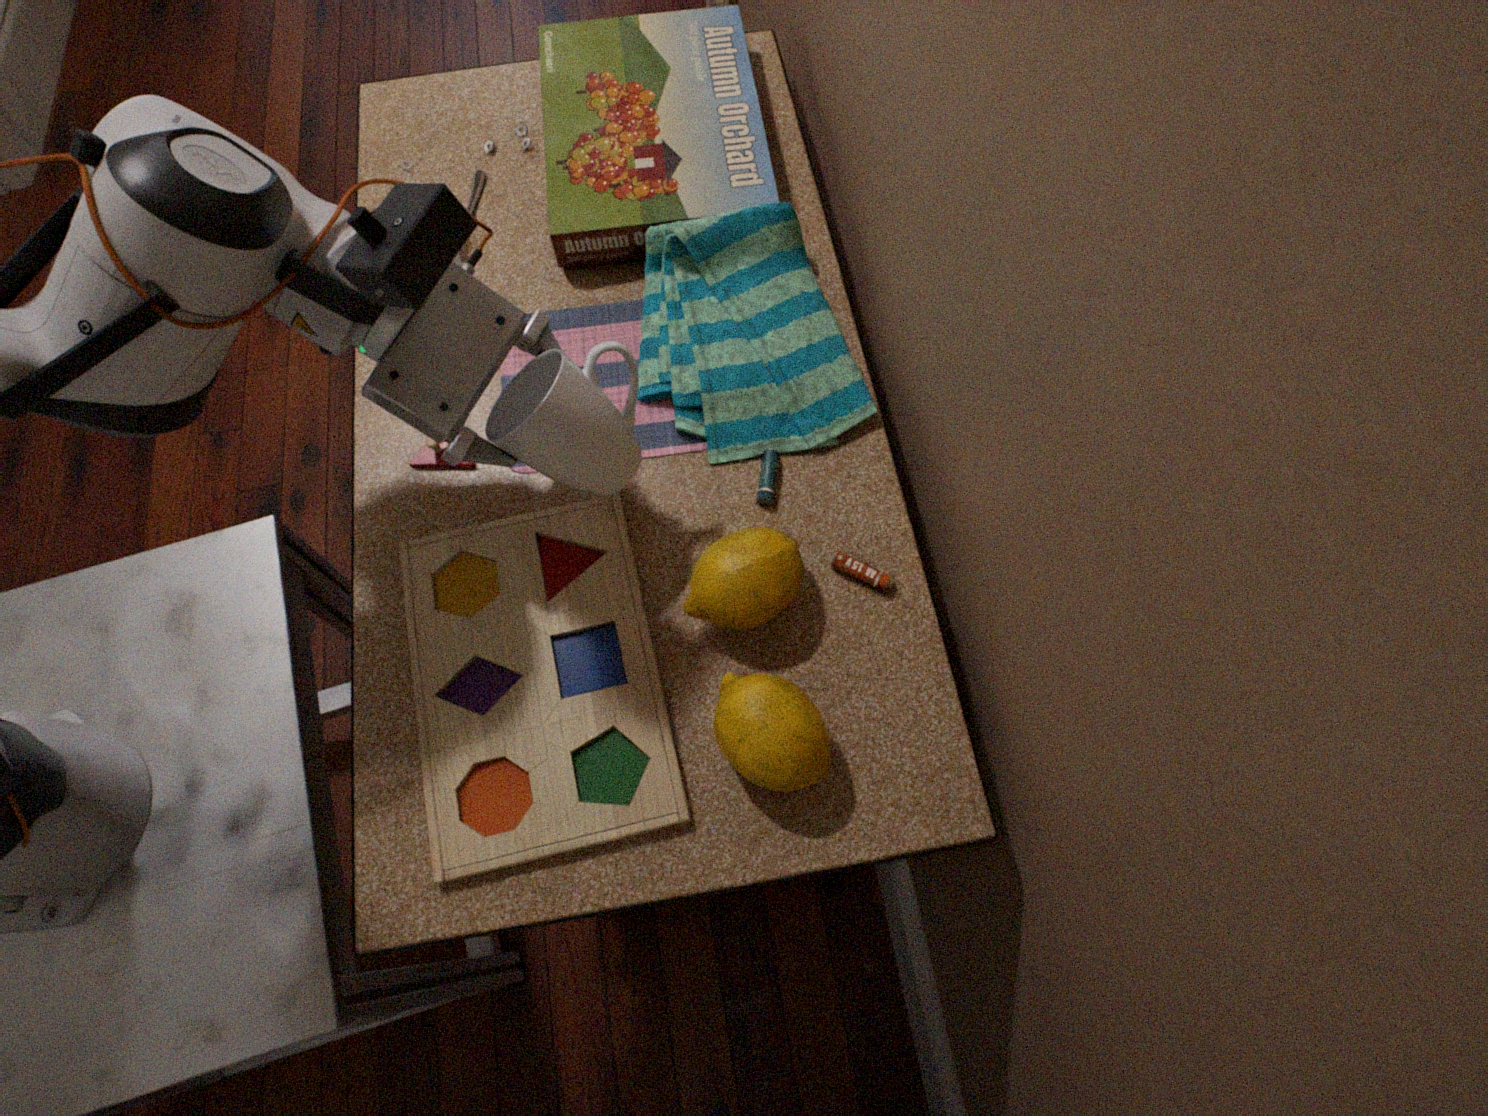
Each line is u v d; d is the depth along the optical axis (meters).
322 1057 1.214
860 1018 1.232
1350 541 0.285
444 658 0.689
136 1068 0.662
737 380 0.770
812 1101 1.191
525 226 0.880
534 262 0.862
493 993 1.247
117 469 1.592
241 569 0.829
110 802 0.705
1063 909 0.602
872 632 0.708
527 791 0.655
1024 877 0.676
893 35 0.657
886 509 0.752
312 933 0.701
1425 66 0.229
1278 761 0.341
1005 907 0.739
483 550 0.726
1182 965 0.444
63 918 0.697
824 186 0.981
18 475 1.588
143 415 0.506
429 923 0.623
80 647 0.798
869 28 0.714
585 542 0.728
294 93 1.982
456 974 0.973
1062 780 0.568
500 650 0.691
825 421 0.771
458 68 2.009
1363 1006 0.313
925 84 0.607
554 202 0.821
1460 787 0.256
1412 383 0.250
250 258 0.482
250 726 0.769
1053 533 0.521
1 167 0.457
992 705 0.689
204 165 0.468
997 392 0.572
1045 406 0.503
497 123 0.939
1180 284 0.354
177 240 0.451
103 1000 0.681
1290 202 0.286
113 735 0.764
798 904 1.293
